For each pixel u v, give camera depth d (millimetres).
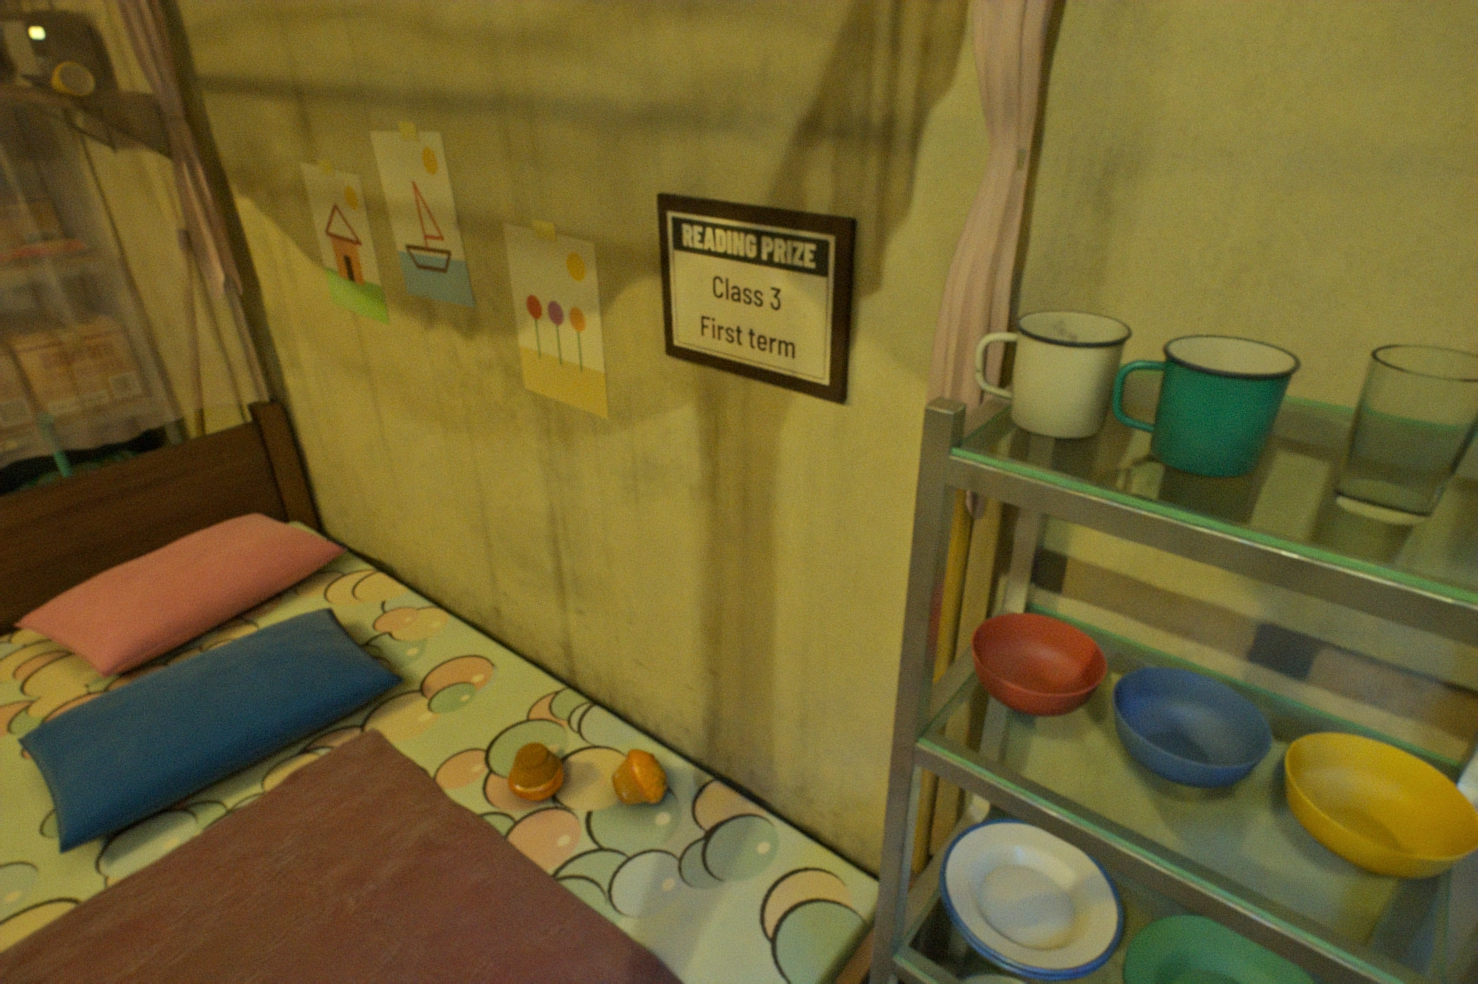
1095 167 787
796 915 1228
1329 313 718
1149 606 915
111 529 1938
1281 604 830
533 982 1146
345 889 1271
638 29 1050
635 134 1115
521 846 1336
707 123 1038
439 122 1360
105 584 1792
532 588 1739
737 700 1443
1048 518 950
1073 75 770
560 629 1731
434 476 1821
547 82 1179
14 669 1727
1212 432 594
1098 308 832
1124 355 833
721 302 1113
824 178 966
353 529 2206
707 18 983
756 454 1196
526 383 1478
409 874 1291
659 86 1062
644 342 1254
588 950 1183
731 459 1232
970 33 811
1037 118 802
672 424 1283
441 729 1562
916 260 932
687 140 1066
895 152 901
